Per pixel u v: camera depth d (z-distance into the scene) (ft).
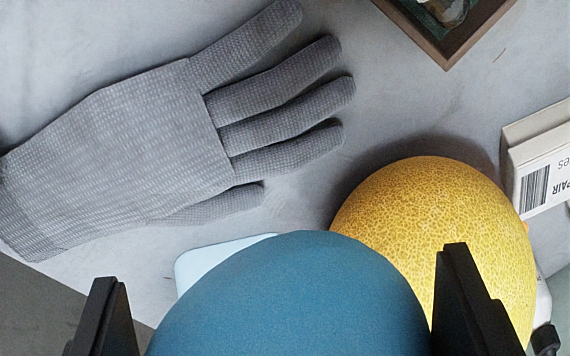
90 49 0.946
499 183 1.504
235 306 0.431
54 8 0.874
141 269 1.414
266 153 1.148
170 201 1.160
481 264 1.049
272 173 1.175
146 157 1.054
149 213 1.174
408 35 0.985
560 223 1.742
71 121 0.986
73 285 1.397
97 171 1.055
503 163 1.409
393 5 0.935
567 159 1.284
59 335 2.060
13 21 0.869
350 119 1.211
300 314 0.419
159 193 1.131
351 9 1.012
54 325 2.058
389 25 1.056
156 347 0.452
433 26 1.042
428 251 1.059
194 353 0.426
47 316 2.045
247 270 0.449
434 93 1.209
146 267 1.413
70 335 2.108
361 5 1.010
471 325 0.385
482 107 1.274
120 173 1.067
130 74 1.004
